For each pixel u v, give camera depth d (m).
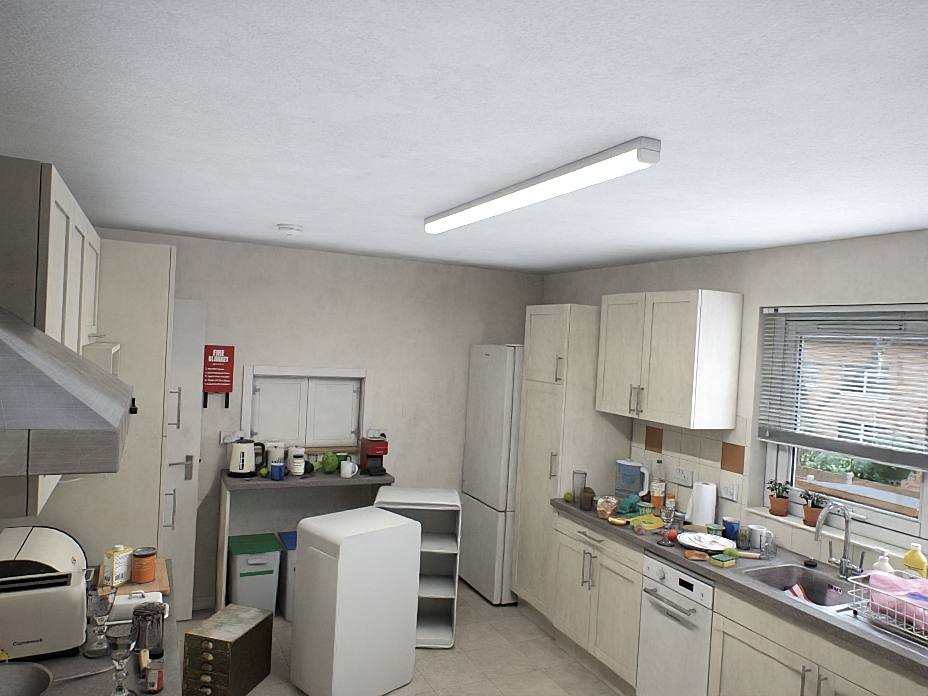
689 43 1.166
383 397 4.716
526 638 4.064
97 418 0.801
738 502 3.441
